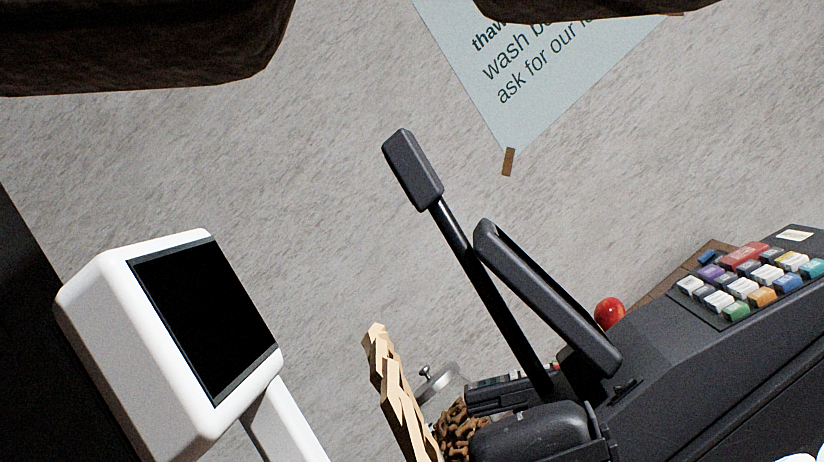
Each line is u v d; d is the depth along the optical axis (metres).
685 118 2.590
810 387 1.118
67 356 6.594
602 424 1.055
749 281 1.250
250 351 0.748
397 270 2.676
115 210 2.726
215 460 2.751
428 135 2.645
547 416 1.000
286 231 2.692
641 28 2.583
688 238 2.610
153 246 0.689
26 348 6.629
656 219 2.613
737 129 2.582
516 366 2.668
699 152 2.593
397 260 2.674
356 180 2.668
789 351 1.141
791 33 2.556
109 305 0.614
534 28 2.604
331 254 2.687
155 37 0.052
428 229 2.662
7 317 6.624
